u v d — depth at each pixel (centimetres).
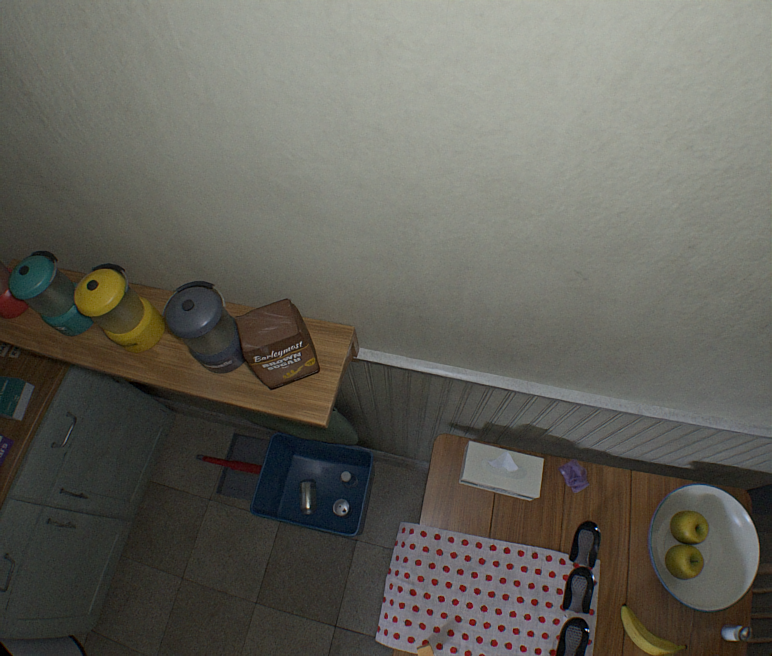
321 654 142.7
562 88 30.2
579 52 27.6
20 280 60.9
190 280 71.5
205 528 164.0
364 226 49.1
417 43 29.8
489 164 37.8
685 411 72.6
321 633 146.1
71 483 124.4
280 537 162.4
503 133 34.7
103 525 140.1
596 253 44.3
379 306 64.6
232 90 36.7
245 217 52.7
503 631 85.5
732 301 45.3
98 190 54.4
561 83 29.9
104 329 67.0
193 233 58.5
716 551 89.6
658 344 56.4
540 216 41.7
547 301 53.8
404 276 56.1
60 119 43.8
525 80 30.4
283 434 152.1
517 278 51.1
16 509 103.1
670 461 99.1
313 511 162.1
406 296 60.4
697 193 34.8
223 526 164.4
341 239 52.2
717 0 22.2
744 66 25.0
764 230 35.9
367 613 149.2
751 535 85.5
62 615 122.4
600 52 27.3
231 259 62.4
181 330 56.9
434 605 88.4
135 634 144.6
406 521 164.5
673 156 32.5
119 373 69.0
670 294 47.0
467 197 41.8
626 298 49.6
